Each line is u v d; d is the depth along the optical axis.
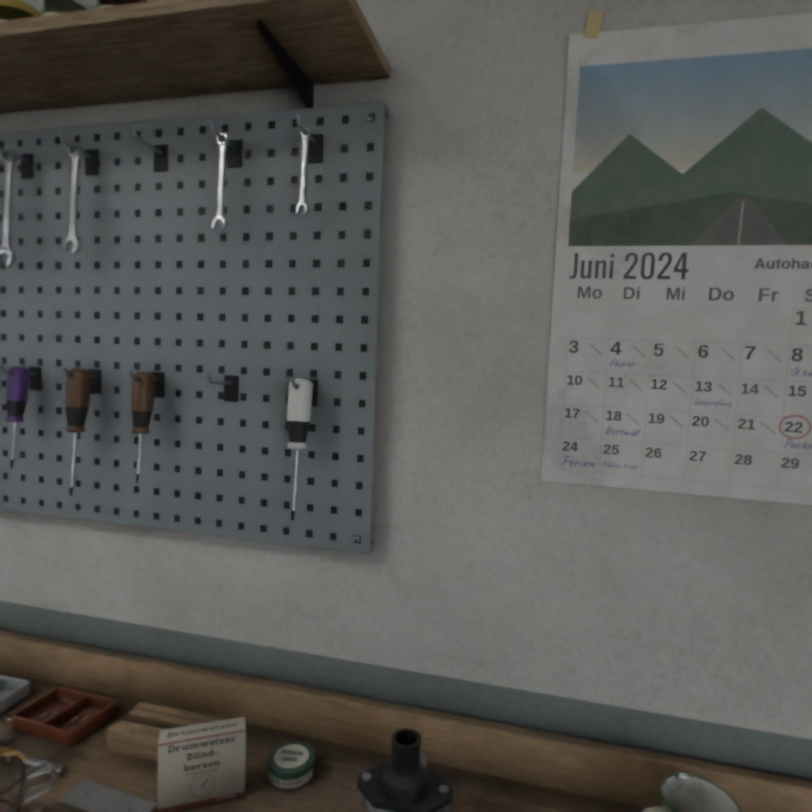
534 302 0.766
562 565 0.777
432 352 0.804
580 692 0.781
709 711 0.742
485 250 0.778
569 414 0.762
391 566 0.838
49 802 0.717
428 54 0.781
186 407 0.877
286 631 0.887
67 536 0.980
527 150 0.757
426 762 0.746
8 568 1.016
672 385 0.729
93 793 0.732
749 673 0.728
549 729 0.795
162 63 0.775
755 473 0.711
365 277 0.795
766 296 0.697
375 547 0.842
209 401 0.867
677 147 0.711
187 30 0.695
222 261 0.847
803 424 0.695
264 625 0.896
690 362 0.722
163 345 0.881
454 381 0.799
